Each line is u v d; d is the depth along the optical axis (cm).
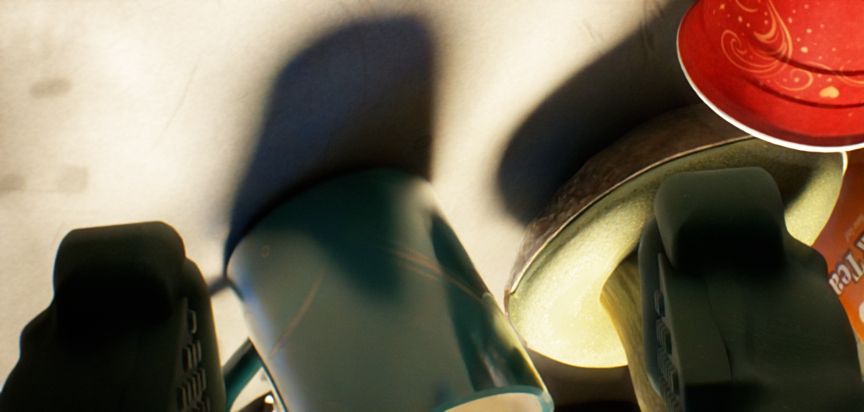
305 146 64.1
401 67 63.1
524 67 66.6
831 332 23.4
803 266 24.9
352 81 62.4
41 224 60.5
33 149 57.4
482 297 64.9
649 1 67.1
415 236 65.0
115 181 60.6
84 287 24.1
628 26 67.7
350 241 64.2
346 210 64.9
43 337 24.4
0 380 66.4
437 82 64.8
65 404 23.0
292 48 59.6
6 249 60.7
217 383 25.6
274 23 58.2
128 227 24.9
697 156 68.9
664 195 25.2
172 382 23.1
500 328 64.3
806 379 22.6
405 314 62.8
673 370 23.1
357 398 61.6
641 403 70.2
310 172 65.4
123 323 24.1
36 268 62.2
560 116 70.3
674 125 70.1
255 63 59.3
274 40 58.8
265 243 65.1
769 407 22.1
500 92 67.1
